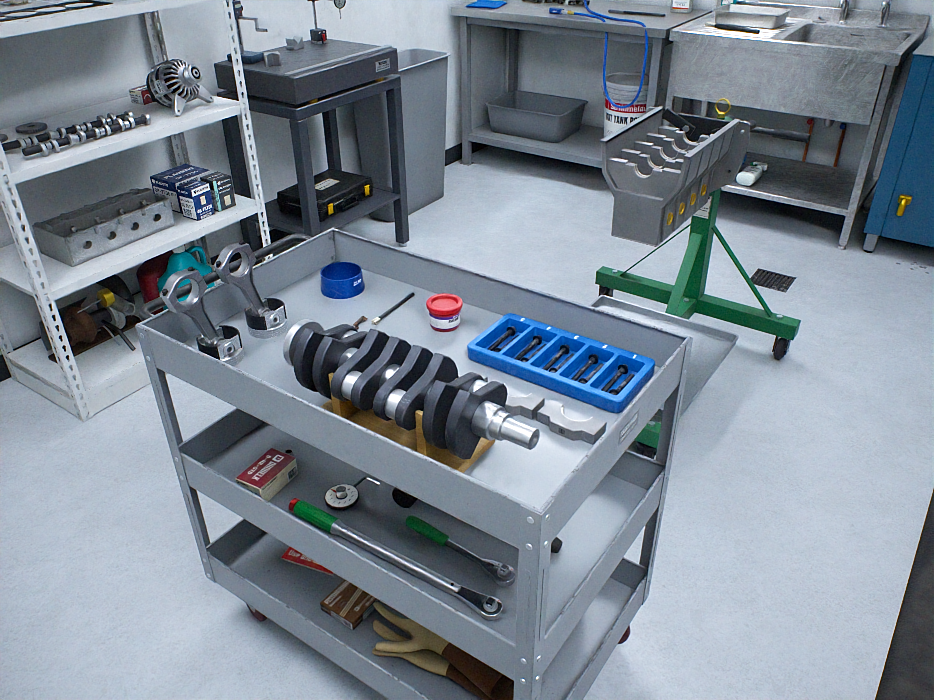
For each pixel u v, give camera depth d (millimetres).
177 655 1857
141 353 2804
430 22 4226
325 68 2999
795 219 3992
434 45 4313
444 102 4026
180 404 2714
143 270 2949
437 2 4223
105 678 1807
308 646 1874
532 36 4759
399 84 3377
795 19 3841
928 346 2959
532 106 4822
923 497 2272
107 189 2967
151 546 2154
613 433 1202
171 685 1790
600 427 1297
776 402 2673
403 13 4028
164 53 2944
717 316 2942
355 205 3495
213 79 3207
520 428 1140
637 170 2206
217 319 1643
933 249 3672
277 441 1801
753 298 3295
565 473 1235
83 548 2151
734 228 3907
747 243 3756
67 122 2622
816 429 2546
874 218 3548
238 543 1918
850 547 2113
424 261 1723
